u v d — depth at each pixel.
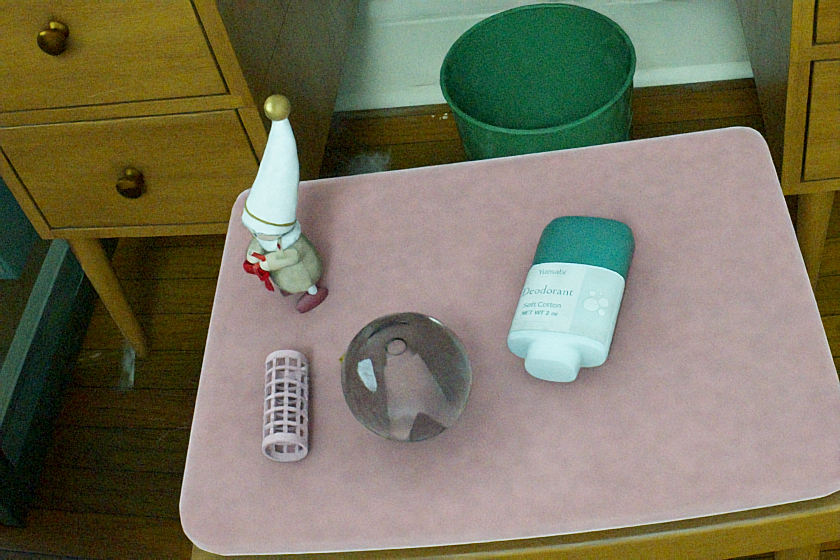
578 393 0.577
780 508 0.552
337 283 0.662
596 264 0.612
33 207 0.973
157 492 1.020
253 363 0.617
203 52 0.835
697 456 0.536
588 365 0.584
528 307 0.597
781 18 0.857
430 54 1.425
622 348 0.598
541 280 0.610
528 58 1.216
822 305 1.121
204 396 0.603
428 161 1.379
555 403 0.574
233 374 0.611
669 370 0.582
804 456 0.529
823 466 0.526
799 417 0.545
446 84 1.107
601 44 1.170
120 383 1.138
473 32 1.156
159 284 1.256
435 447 0.559
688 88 1.430
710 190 0.687
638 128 1.381
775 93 0.928
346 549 0.547
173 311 1.219
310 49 1.049
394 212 0.706
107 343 1.187
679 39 1.405
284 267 0.612
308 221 0.708
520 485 0.536
